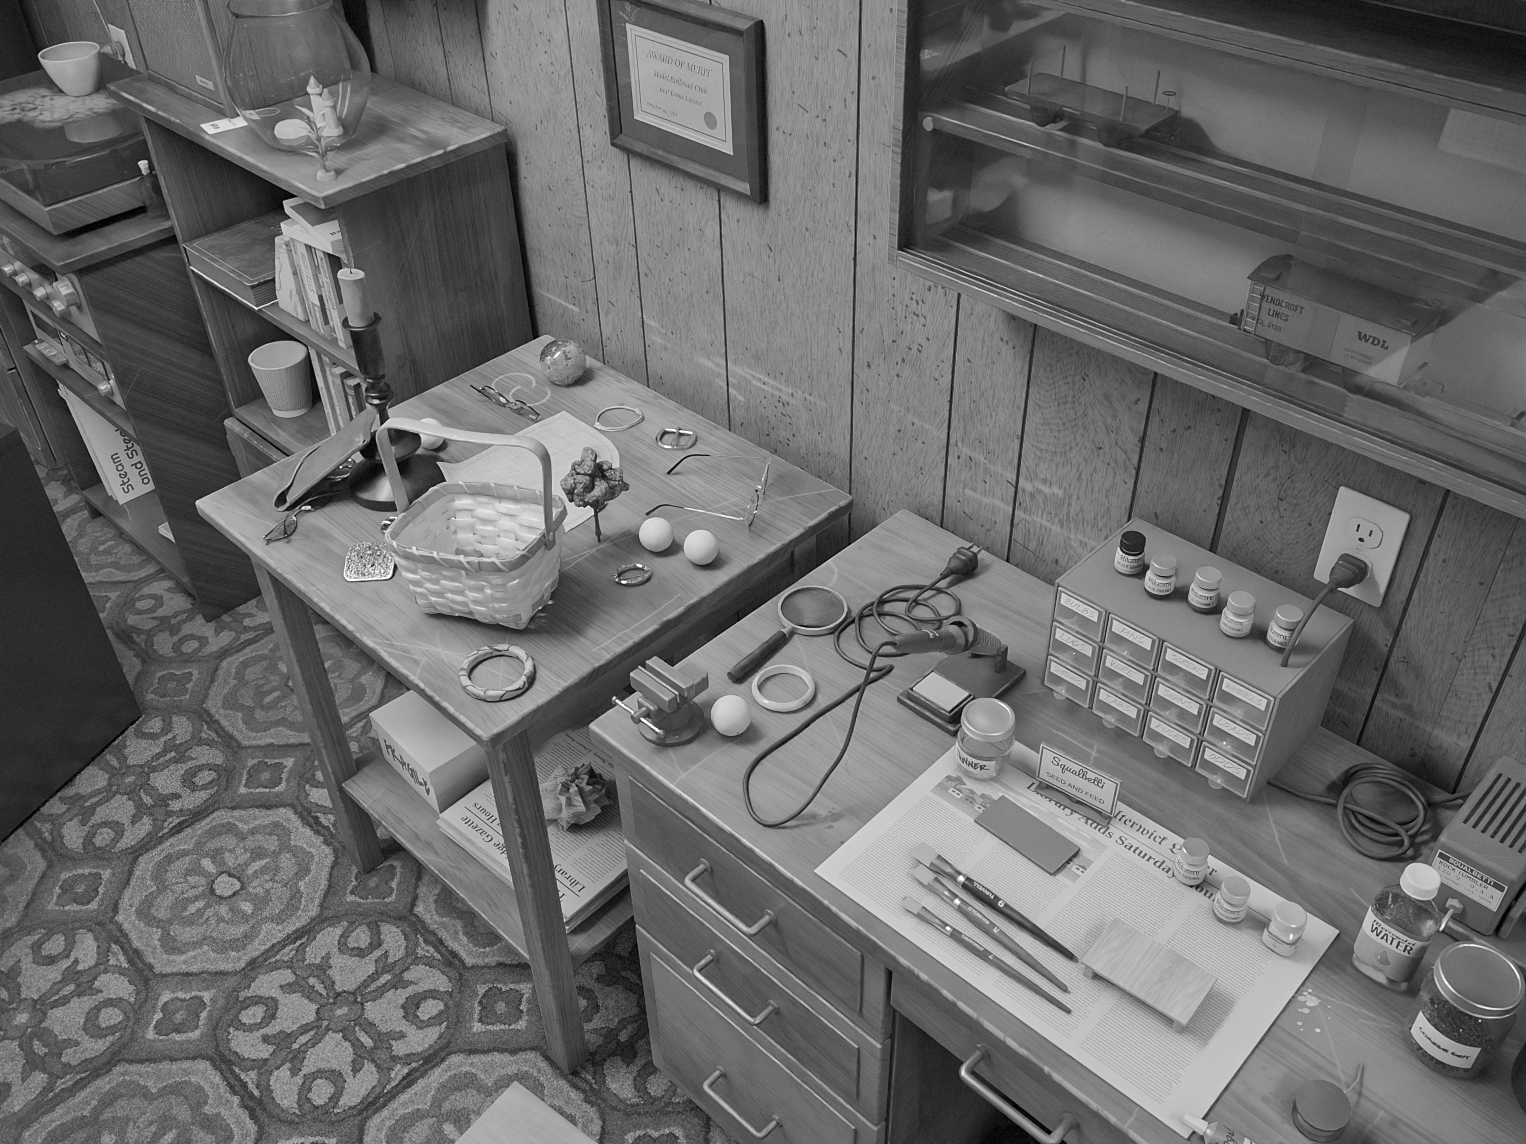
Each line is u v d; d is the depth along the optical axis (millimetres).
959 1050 1284
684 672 1473
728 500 1814
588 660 1582
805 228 1685
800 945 1407
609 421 1966
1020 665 1545
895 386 1705
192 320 2485
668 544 1718
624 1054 2029
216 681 2663
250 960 2169
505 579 1545
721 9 1601
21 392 2894
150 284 2400
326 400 2329
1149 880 1309
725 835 1380
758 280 1793
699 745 1461
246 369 2541
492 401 2014
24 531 2243
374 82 2153
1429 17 1059
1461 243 1094
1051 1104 1214
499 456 1902
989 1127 1815
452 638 1616
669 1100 1971
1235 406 1371
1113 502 1544
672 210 1850
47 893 2279
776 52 1581
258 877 2295
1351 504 1325
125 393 2454
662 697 1417
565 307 2149
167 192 2292
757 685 1520
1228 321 1198
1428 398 1093
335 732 2104
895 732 1470
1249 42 1052
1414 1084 1146
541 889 1748
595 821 2033
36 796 2402
